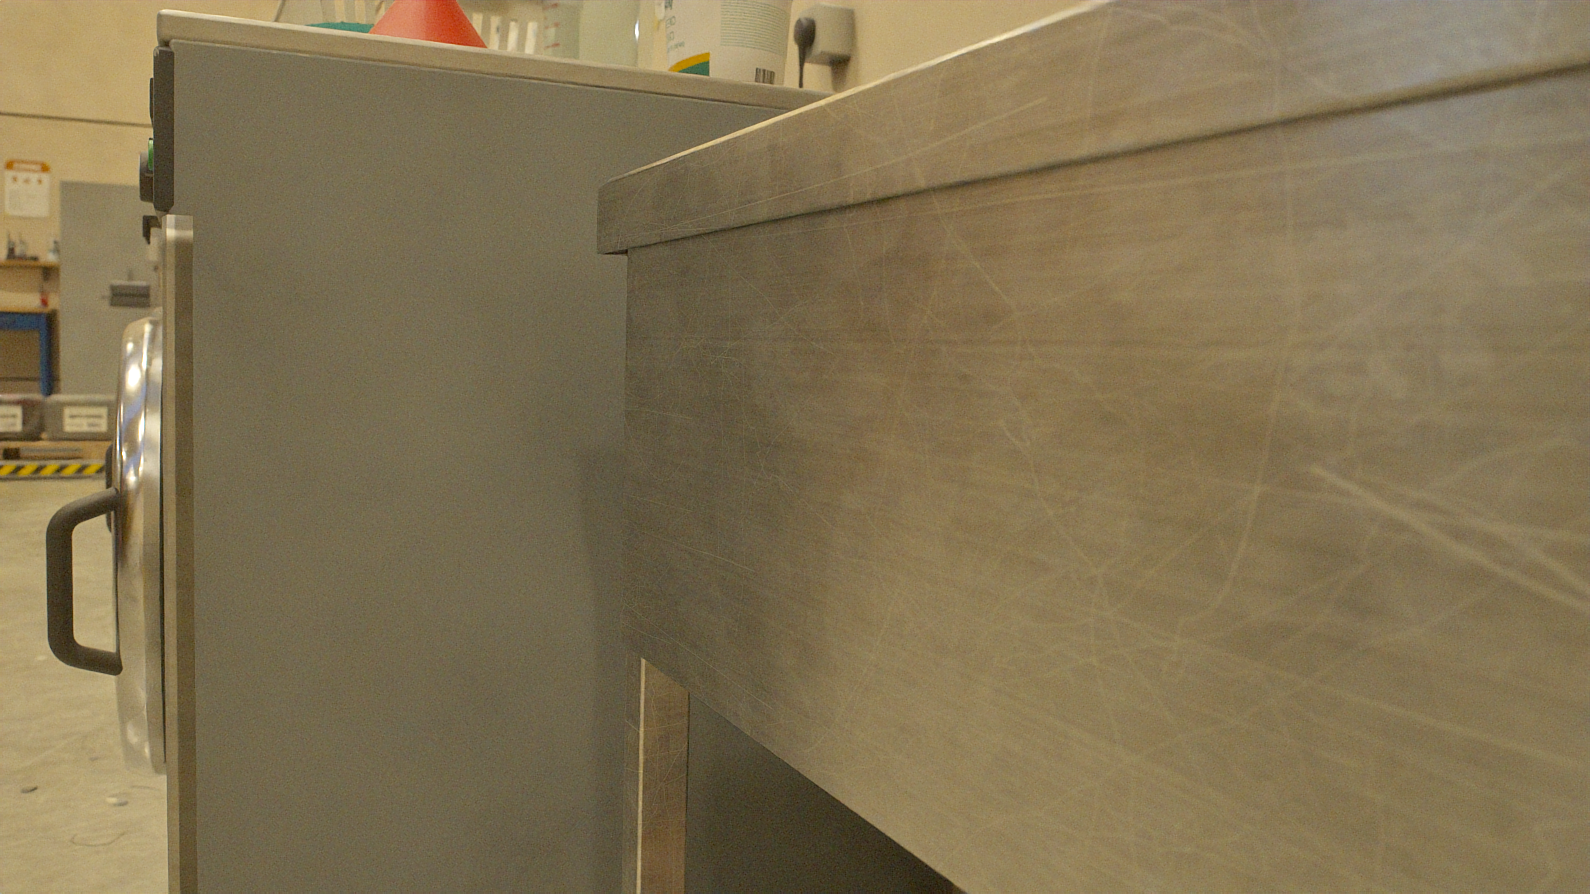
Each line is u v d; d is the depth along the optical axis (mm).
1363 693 295
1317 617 307
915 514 480
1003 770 428
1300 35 304
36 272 9446
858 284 521
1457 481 273
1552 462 253
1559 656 252
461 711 996
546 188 995
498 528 998
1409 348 283
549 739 1029
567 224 1004
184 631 904
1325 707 305
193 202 886
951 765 458
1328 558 304
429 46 948
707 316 675
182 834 913
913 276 481
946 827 461
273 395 919
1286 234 316
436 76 952
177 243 884
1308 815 310
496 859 1017
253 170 902
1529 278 257
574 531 1026
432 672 984
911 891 1196
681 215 693
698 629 688
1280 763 318
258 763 933
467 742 1000
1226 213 334
